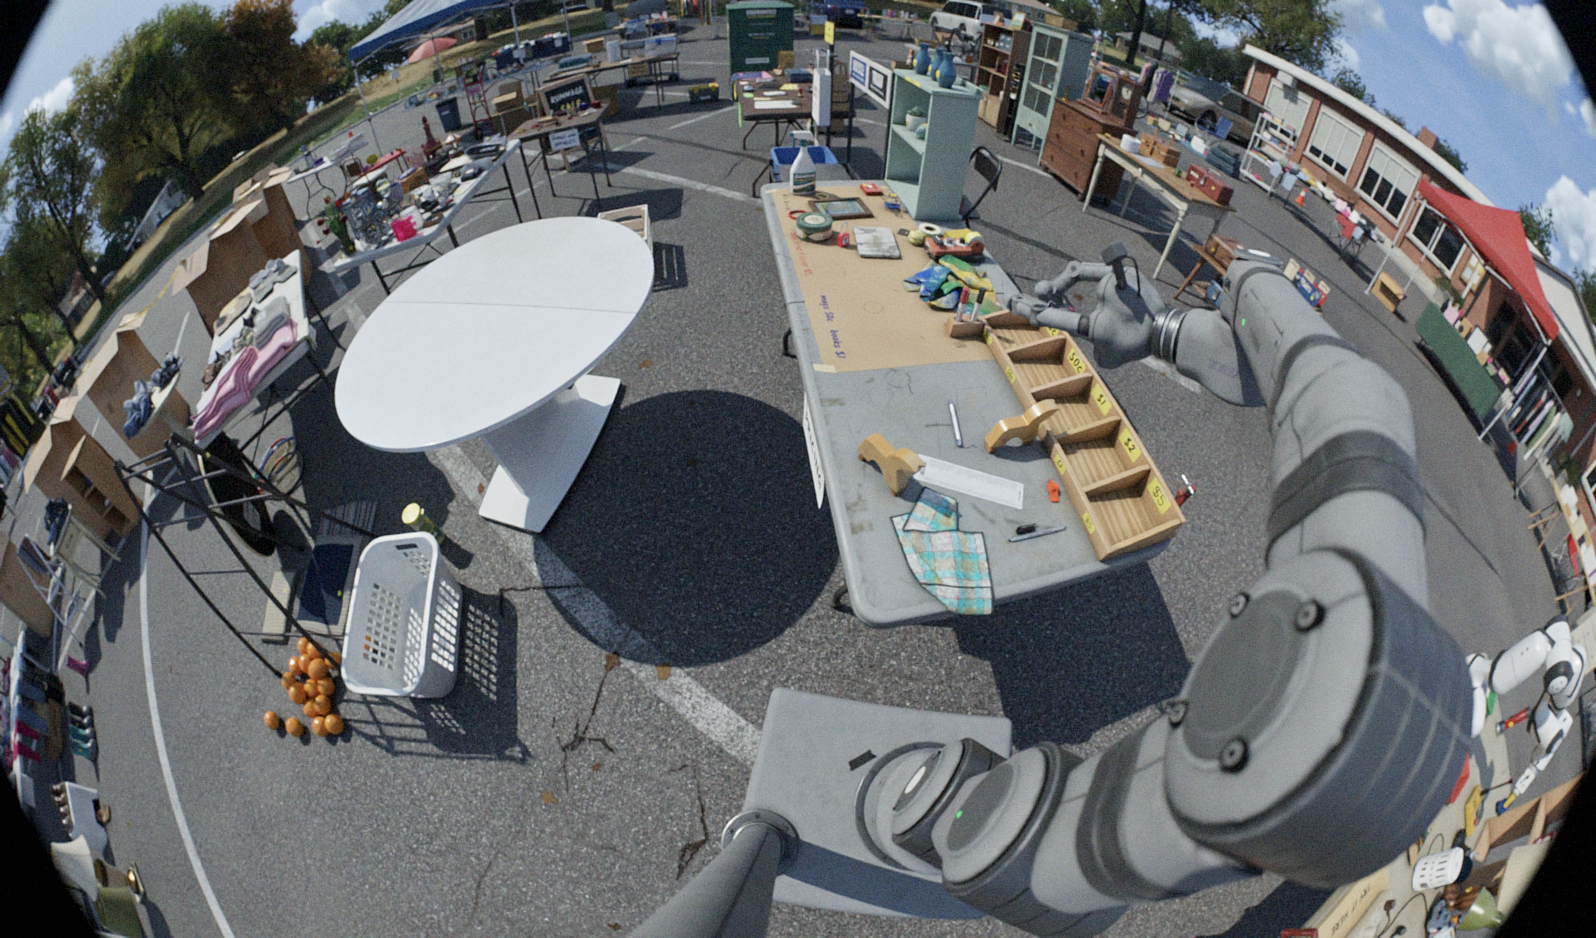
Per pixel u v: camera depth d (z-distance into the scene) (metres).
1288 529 0.130
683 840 1.067
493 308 1.363
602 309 1.333
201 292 1.802
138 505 0.587
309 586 1.393
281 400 2.172
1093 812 0.142
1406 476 0.085
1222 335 0.347
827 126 2.621
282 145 12.931
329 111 15.132
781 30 5.029
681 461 1.932
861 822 0.469
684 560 1.660
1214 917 0.671
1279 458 0.156
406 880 0.798
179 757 0.642
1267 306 0.230
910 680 1.396
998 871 0.161
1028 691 1.347
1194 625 1.423
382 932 0.624
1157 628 1.438
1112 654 1.397
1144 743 0.147
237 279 2.032
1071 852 0.140
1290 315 0.198
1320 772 0.051
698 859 1.032
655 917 0.122
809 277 1.463
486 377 1.159
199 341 2.861
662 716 1.312
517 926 0.800
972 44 5.137
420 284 1.505
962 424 1.092
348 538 1.565
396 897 0.741
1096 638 1.442
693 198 3.525
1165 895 0.096
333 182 6.006
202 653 1.047
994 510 0.946
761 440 2.004
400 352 1.244
